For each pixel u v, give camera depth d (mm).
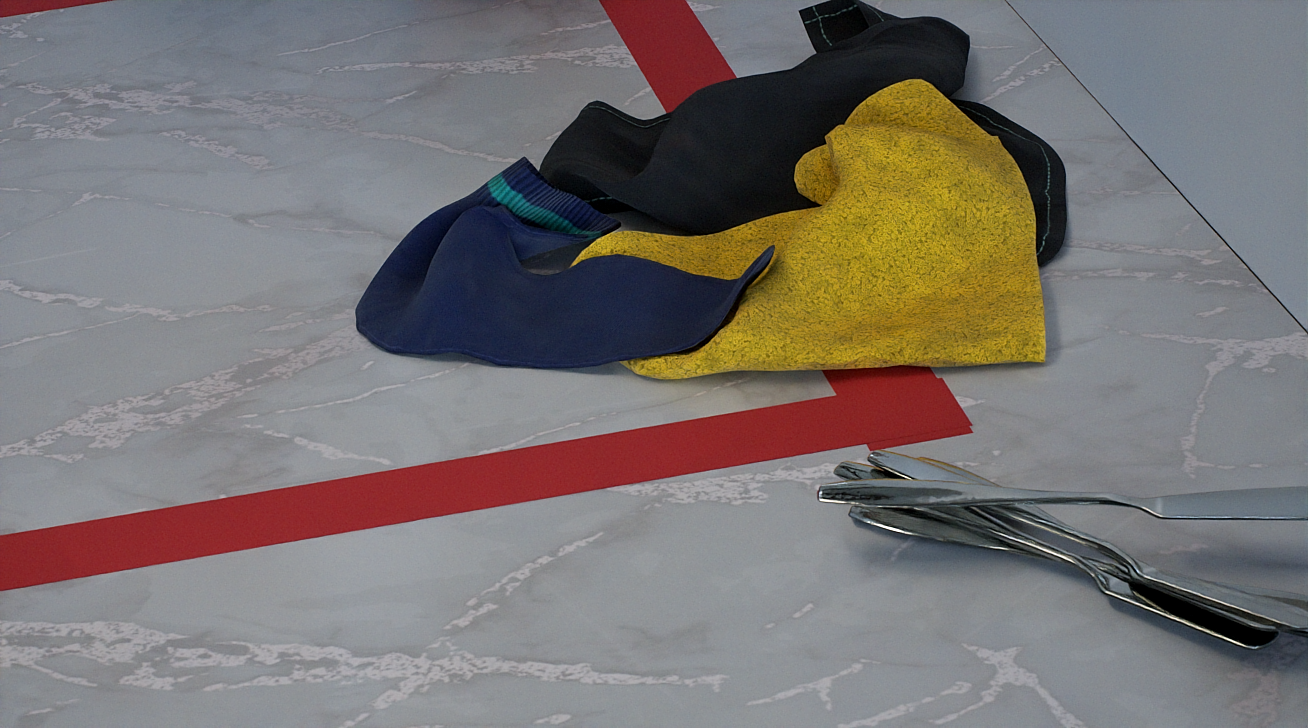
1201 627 979
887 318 1170
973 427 1108
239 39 1453
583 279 1204
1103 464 1081
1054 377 1135
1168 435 1095
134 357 1195
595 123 1317
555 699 984
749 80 1291
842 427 1114
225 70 1423
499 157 1325
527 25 1444
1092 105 1329
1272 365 1131
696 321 1174
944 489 1024
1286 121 1135
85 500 1107
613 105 1362
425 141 1344
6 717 996
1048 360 1146
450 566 1054
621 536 1063
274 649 1019
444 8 1468
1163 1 1235
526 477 1099
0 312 1235
